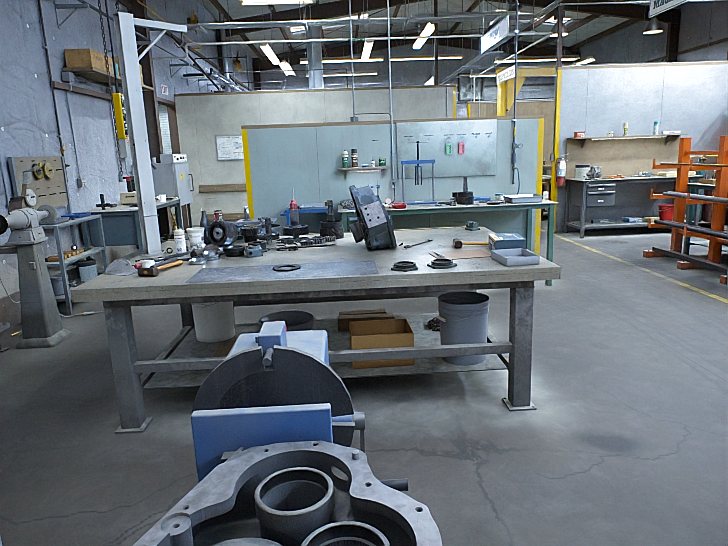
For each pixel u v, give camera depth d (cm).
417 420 291.7
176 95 1003.9
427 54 1994.3
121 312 278.1
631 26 1652.8
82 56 599.8
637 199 892.7
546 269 273.3
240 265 307.9
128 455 268.0
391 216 539.3
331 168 594.2
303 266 298.0
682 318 441.5
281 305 524.9
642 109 861.8
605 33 1734.6
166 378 309.9
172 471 252.8
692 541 196.3
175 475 249.5
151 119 836.1
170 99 982.2
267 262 313.5
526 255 296.5
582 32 1793.2
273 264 307.1
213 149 1027.6
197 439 101.0
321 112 1022.3
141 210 350.3
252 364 113.0
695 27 1358.4
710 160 884.4
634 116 863.5
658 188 890.4
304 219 604.8
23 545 207.4
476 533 204.6
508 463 248.9
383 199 604.1
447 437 273.4
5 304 477.1
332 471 93.8
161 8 954.6
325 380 114.6
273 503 91.0
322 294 281.0
